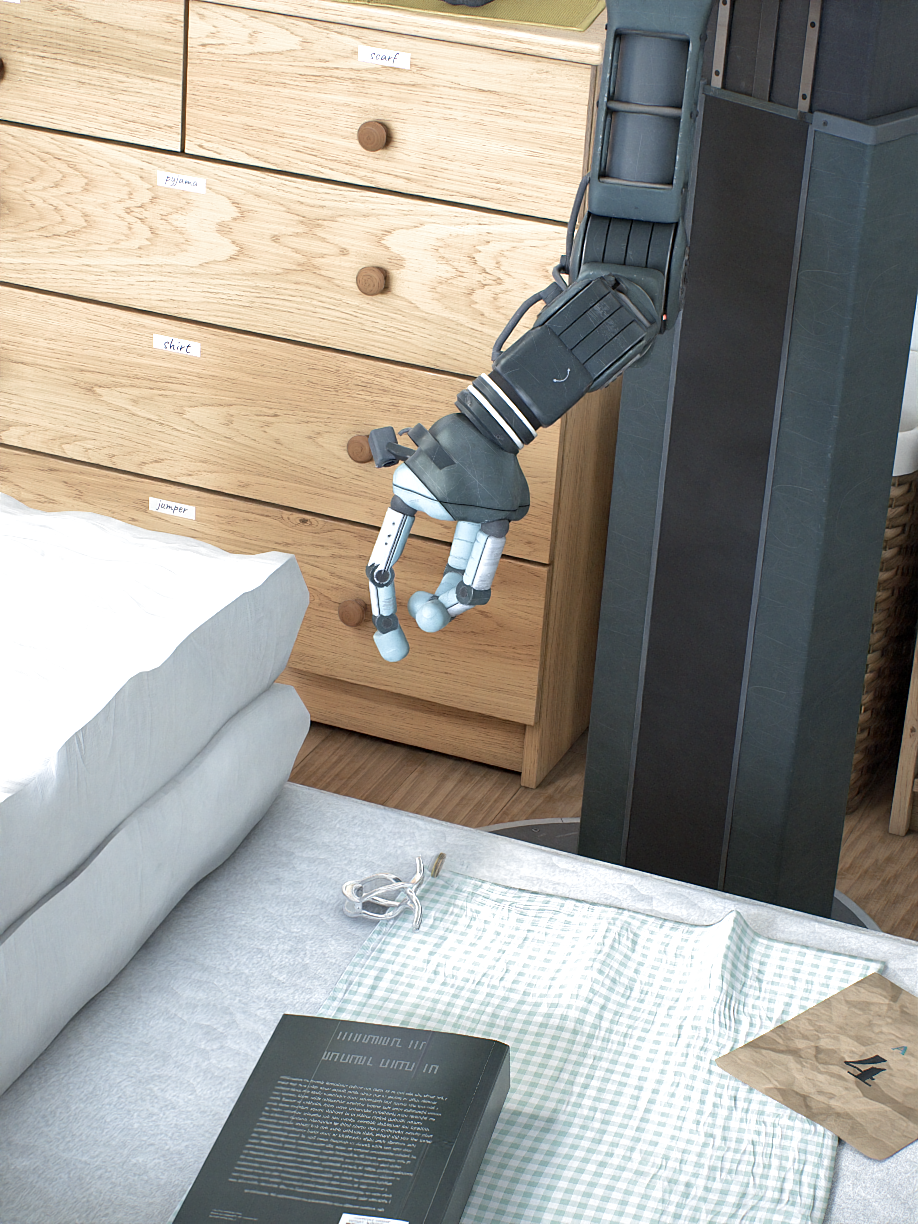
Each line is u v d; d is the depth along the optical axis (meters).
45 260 3.515
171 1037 1.999
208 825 2.147
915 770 3.481
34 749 1.899
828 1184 1.890
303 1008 2.042
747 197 2.489
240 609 2.145
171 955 2.094
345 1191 1.770
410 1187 1.773
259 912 2.154
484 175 3.260
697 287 2.552
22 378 3.590
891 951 2.167
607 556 2.710
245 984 2.065
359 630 3.542
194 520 3.573
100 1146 1.879
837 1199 1.882
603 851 2.818
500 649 3.478
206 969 2.080
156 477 3.587
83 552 2.202
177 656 2.052
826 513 2.531
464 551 2.127
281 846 2.245
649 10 2.259
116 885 2.015
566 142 3.208
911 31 2.405
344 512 3.489
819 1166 1.907
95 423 3.575
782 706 2.619
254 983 2.067
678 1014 2.059
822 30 2.398
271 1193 1.767
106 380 3.546
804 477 2.531
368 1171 1.788
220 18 3.310
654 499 2.652
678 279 2.299
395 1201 1.760
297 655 3.589
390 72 3.256
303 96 3.307
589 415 3.430
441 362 3.366
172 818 2.086
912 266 2.503
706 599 2.643
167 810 2.079
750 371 2.538
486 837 2.290
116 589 2.123
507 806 3.513
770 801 2.659
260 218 3.385
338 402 3.436
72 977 1.971
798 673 2.596
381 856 2.242
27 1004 1.916
